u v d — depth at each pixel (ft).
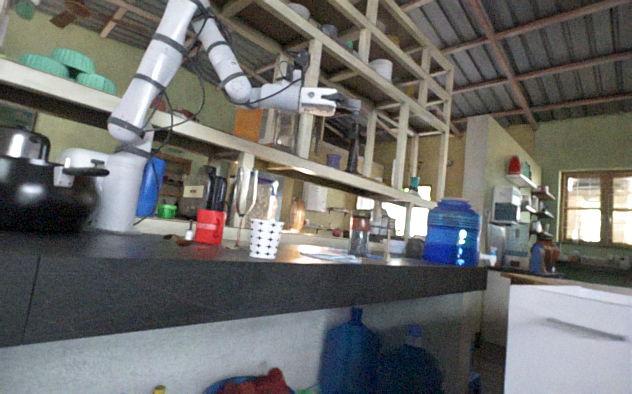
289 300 2.319
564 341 2.329
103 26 17.145
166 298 1.718
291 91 3.062
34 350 2.955
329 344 5.756
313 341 5.474
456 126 20.484
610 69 13.364
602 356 2.159
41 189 2.164
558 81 14.817
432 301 5.160
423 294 3.745
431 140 22.329
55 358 3.062
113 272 1.545
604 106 15.674
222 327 4.281
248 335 4.566
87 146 17.469
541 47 13.078
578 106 16.022
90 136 17.559
